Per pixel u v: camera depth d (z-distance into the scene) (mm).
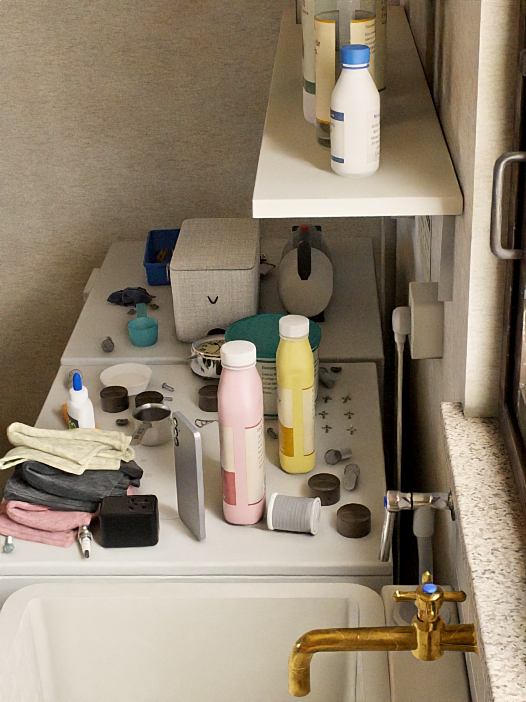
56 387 2112
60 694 1624
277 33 2706
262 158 1582
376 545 1660
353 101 1452
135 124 2807
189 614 1565
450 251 1553
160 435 1913
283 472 1837
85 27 2719
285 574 1637
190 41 2722
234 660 1590
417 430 2244
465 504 1283
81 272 2967
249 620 1565
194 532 1688
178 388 2093
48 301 3004
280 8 2683
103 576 1653
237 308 2213
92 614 1572
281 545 1667
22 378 3097
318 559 1635
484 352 1415
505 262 1368
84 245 2937
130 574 1649
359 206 1431
